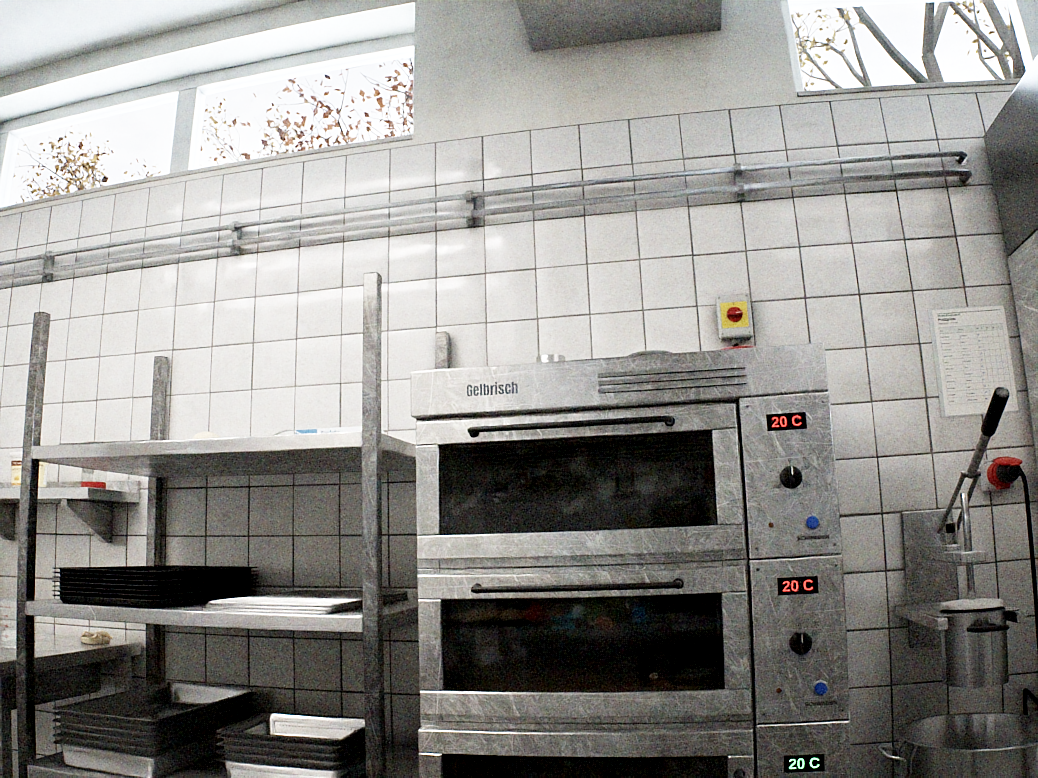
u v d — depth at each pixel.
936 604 1.962
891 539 2.081
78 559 2.584
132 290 2.737
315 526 2.428
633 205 2.412
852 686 2.028
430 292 2.494
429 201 2.503
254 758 1.781
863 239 2.248
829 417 1.574
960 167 2.224
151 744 1.799
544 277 2.427
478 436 1.716
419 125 2.617
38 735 2.496
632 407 1.698
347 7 2.777
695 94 2.439
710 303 2.309
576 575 1.618
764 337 2.257
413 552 2.350
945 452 2.093
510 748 1.577
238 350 2.598
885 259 2.225
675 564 1.618
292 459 2.049
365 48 2.931
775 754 1.471
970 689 1.957
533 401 1.708
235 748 1.795
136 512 2.568
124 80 3.077
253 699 2.278
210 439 1.879
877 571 2.074
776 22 2.430
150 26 2.898
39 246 2.875
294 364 2.546
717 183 2.371
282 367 2.553
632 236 2.394
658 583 1.537
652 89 2.472
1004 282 2.138
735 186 2.306
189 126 3.039
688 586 1.568
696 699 1.522
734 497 1.583
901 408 2.140
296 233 2.577
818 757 1.450
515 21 2.621
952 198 2.213
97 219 2.834
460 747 1.597
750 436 1.601
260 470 2.337
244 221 2.689
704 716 1.547
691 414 1.632
